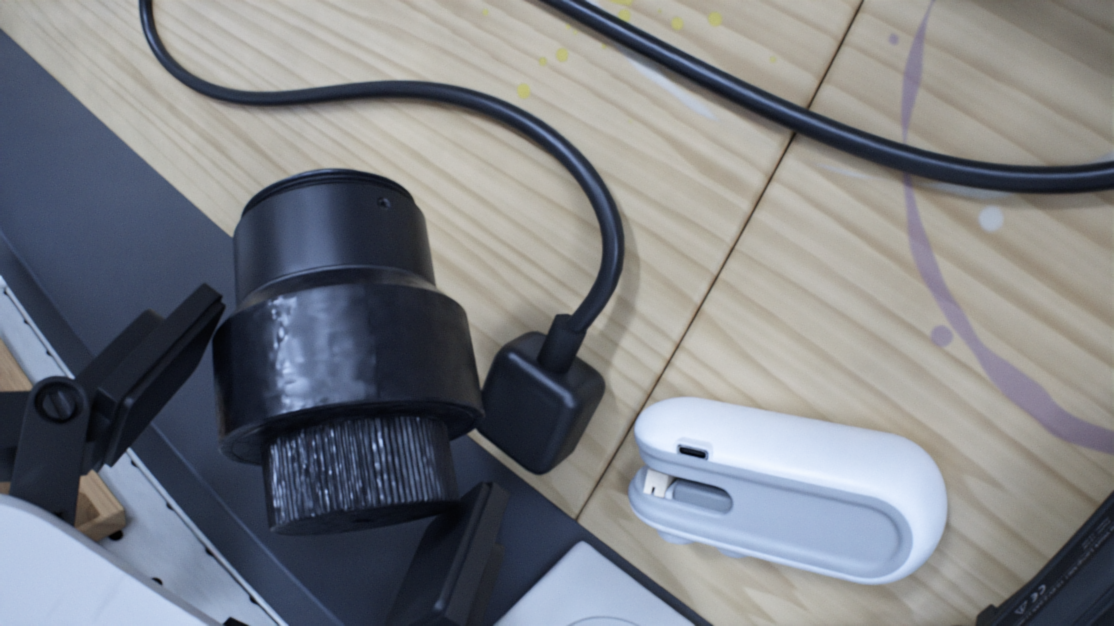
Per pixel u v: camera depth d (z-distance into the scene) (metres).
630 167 0.215
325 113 0.280
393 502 0.148
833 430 0.189
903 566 0.169
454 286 0.270
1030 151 0.152
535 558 0.249
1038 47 0.144
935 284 0.175
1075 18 0.137
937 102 0.161
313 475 0.148
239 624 0.113
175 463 0.232
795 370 0.205
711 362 0.220
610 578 0.241
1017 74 0.148
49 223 0.299
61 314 0.259
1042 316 0.161
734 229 0.203
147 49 0.342
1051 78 0.144
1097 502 0.164
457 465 0.273
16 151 0.334
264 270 0.162
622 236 0.215
